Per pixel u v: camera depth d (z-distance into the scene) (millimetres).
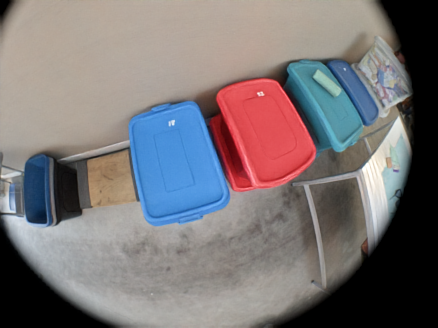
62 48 342
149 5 357
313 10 458
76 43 358
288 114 666
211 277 769
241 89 733
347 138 500
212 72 752
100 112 736
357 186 981
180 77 717
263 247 871
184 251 891
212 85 858
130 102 759
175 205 565
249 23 514
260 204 1053
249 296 637
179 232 968
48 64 356
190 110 772
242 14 468
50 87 441
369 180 382
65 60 387
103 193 977
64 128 719
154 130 723
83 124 767
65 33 306
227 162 900
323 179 716
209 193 588
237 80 883
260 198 1076
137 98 751
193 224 1000
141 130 723
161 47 523
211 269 808
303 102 699
